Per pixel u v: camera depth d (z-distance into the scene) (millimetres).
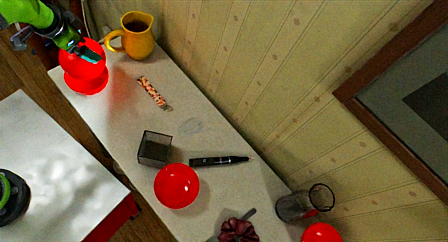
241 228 777
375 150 569
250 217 828
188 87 966
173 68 985
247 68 732
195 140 892
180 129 894
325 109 608
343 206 757
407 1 384
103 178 953
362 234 765
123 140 844
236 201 839
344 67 515
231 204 832
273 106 740
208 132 912
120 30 849
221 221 806
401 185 570
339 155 657
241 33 673
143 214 1511
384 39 435
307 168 783
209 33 770
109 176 959
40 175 916
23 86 1662
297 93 645
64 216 883
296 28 546
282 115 733
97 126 845
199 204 813
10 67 1693
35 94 1657
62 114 1642
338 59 515
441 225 552
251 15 615
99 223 901
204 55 854
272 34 601
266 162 941
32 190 894
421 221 584
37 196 890
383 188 612
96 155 1586
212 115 941
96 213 905
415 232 614
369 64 448
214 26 736
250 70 727
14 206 827
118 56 959
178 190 799
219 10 685
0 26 514
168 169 792
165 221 776
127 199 1000
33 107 1002
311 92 611
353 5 441
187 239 768
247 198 850
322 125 643
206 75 913
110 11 1229
